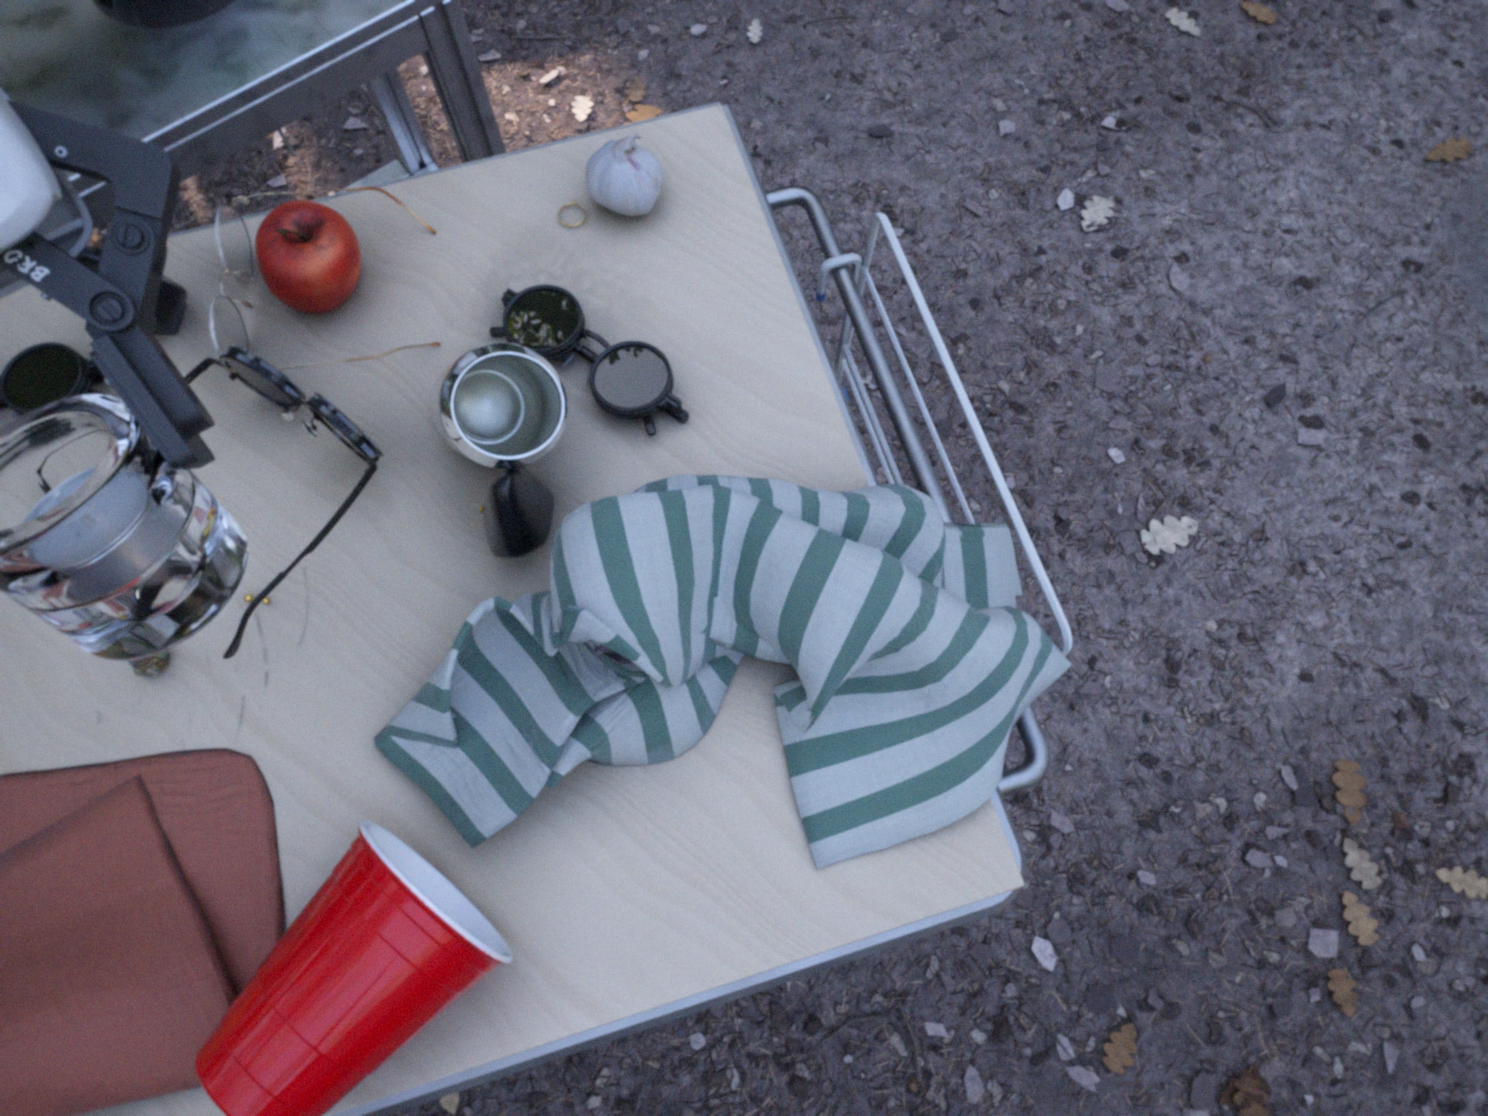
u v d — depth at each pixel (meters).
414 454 0.616
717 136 0.704
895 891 0.520
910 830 0.526
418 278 0.663
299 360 0.641
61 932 0.502
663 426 0.621
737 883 0.522
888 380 0.675
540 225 0.678
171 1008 0.481
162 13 0.856
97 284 0.271
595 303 0.654
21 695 0.563
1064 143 1.595
